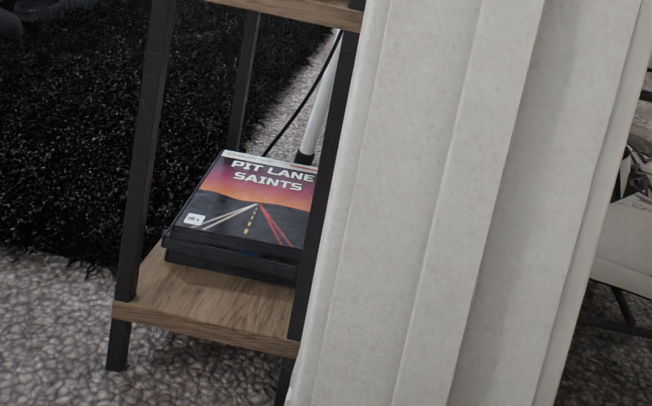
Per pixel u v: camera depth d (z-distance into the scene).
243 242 0.605
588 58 0.317
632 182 0.668
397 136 0.330
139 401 0.540
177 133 0.950
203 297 0.575
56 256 0.694
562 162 0.327
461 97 0.317
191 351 0.603
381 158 0.333
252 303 0.580
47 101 0.952
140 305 0.550
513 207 0.333
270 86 1.232
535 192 0.331
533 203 0.332
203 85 1.159
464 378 0.352
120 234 0.676
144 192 0.533
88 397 0.534
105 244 0.679
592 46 0.316
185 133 0.955
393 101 0.327
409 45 0.321
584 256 0.341
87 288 0.656
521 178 0.330
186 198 0.819
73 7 1.459
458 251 0.326
